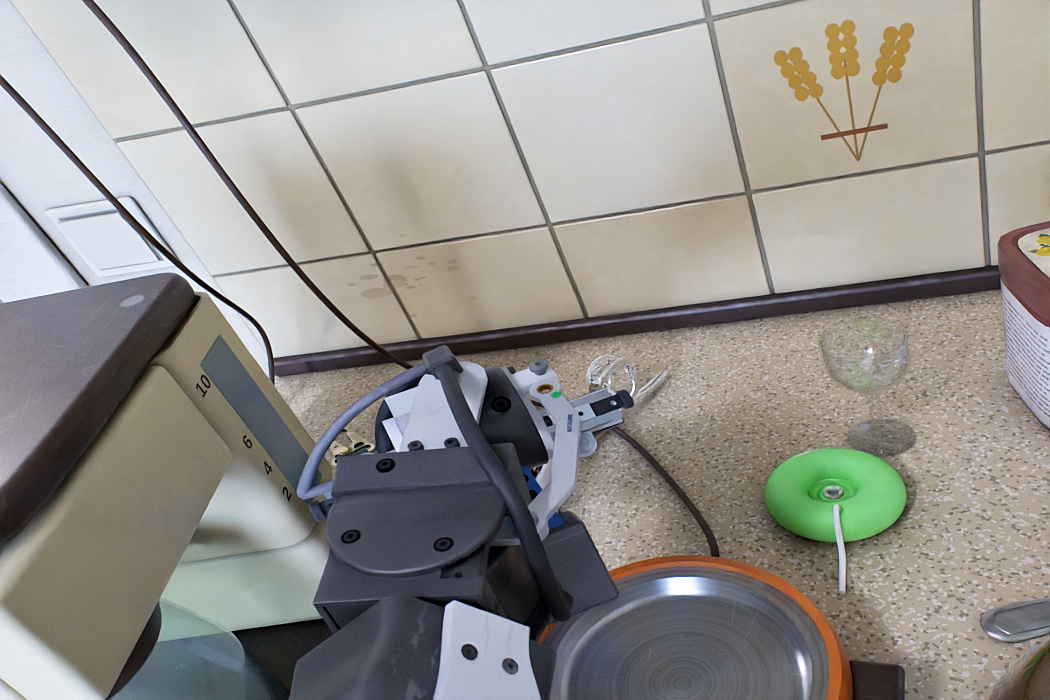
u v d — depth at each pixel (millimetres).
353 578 338
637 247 806
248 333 942
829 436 687
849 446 674
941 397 692
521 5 683
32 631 356
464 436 363
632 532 656
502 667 314
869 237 771
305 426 872
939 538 590
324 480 587
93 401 413
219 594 590
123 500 415
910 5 651
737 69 693
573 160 759
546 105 731
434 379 421
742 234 784
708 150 738
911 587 566
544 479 639
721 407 744
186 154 805
